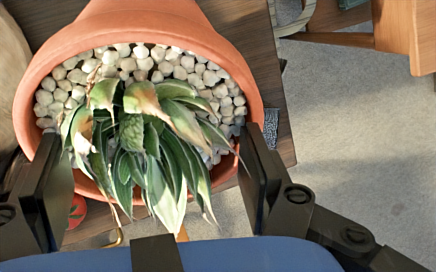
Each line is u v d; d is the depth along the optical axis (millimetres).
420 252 1579
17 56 466
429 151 1454
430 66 636
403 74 1337
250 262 98
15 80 483
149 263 96
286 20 1181
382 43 725
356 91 1307
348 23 1032
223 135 156
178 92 156
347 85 1293
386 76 1322
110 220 608
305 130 1297
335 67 1264
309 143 1314
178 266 95
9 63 481
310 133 1305
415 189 1485
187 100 152
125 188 192
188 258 99
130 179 194
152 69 163
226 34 578
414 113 1391
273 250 102
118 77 160
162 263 96
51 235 138
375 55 1290
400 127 1392
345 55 1262
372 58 1290
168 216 186
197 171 162
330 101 1292
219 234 1317
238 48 588
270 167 140
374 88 1322
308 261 100
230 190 1284
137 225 1233
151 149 158
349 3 988
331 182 1378
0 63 486
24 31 509
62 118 168
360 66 1286
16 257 108
